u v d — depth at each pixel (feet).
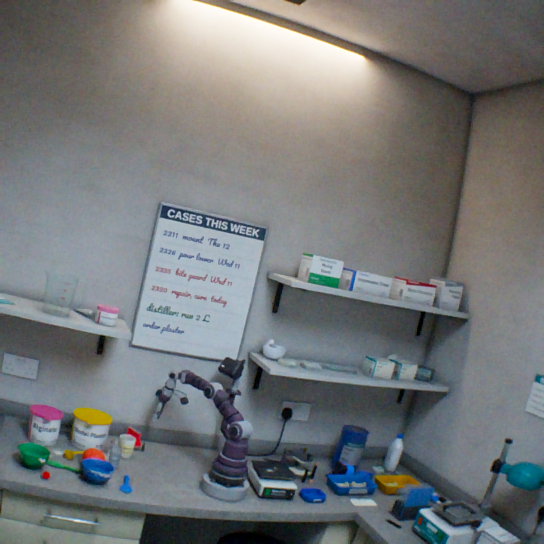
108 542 5.715
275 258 7.946
